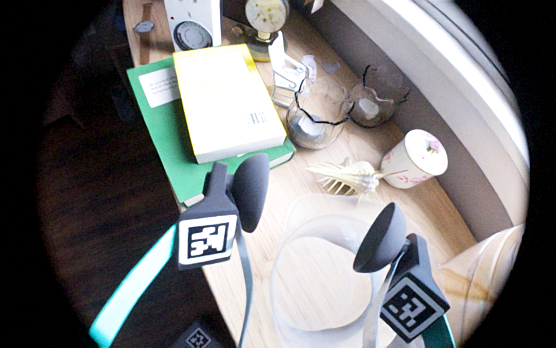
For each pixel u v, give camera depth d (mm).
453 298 161
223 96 272
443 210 331
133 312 756
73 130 1005
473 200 316
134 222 894
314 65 389
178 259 69
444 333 62
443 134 327
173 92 291
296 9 515
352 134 360
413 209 321
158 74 300
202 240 71
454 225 323
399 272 92
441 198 340
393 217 91
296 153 325
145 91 284
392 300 77
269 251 261
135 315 753
